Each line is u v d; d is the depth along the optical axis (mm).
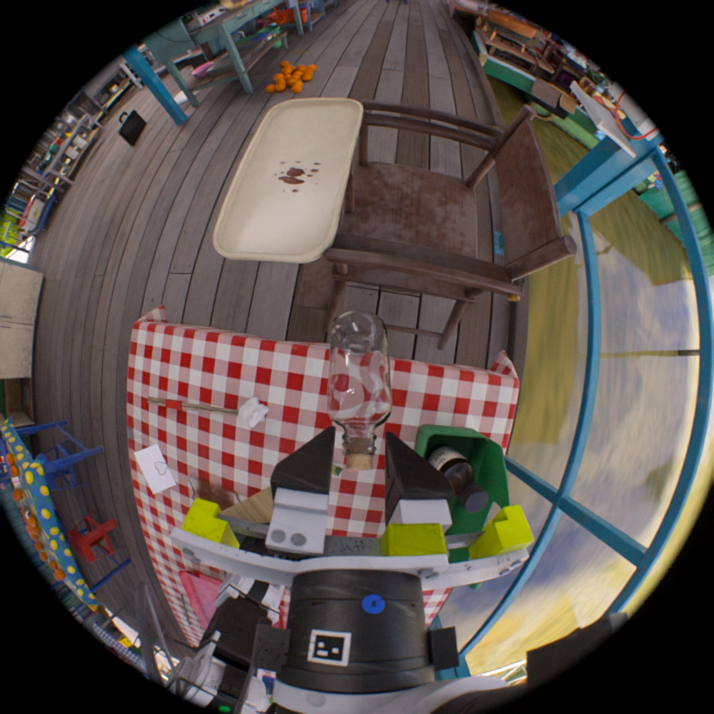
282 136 384
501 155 365
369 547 89
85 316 1191
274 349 383
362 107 367
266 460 381
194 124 1189
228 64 867
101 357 1176
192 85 955
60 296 1215
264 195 382
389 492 127
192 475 386
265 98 1170
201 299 1149
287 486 102
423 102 1130
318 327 1127
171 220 1168
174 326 399
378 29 1167
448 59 1133
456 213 543
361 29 1173
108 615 1191
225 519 98
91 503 1176
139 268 1170
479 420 371
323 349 386
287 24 984
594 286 561
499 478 263
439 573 77
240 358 385
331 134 381
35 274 1050
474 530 277
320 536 88
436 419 374
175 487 387
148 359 392
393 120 387
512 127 297
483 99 1116
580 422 568
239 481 382
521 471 825
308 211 379
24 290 940
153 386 391
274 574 78
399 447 144
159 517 387
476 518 284
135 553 1154
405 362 380
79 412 1182
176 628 1140
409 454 137
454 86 1126
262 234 381
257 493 376
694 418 159
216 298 1147
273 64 1184
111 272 1184
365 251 384
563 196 557
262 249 380
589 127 1185
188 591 365
